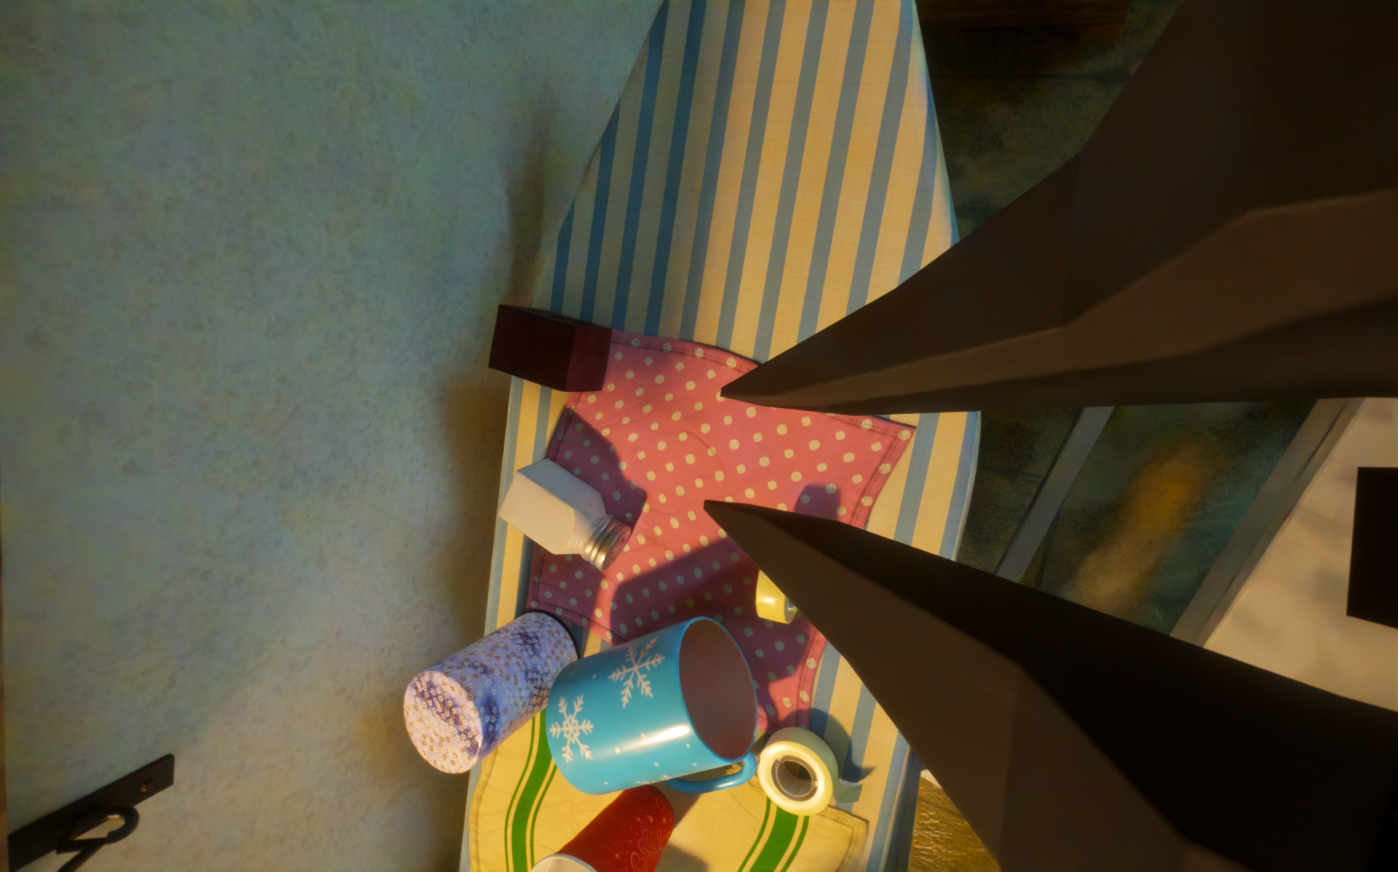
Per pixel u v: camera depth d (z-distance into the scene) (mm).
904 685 65
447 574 636
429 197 524
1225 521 1074
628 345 510
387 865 640
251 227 403
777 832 491
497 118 573
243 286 406
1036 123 1139
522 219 631
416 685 466
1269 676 72
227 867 478
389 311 511
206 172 374
